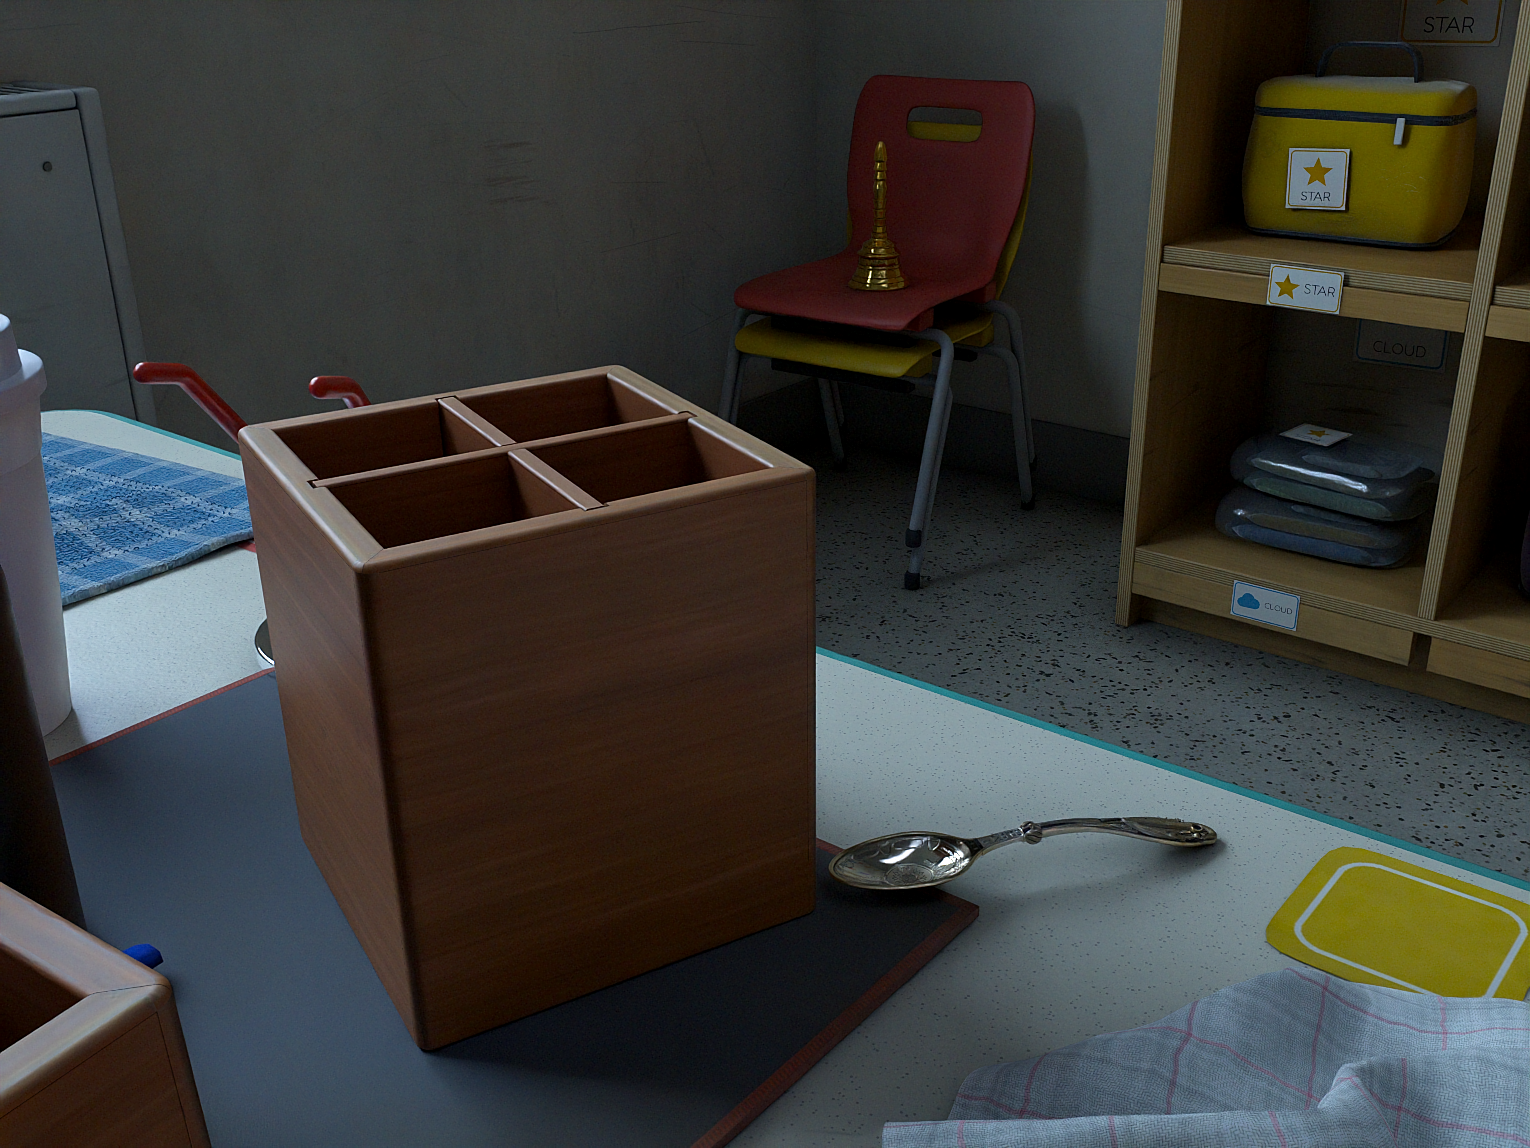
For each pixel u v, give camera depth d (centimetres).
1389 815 144.6
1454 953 46.4
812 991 44.6
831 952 46.3
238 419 60.6
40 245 132.7
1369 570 171.5
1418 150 155.7
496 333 192.4
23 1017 24.0
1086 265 211.8
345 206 170.6
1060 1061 40.4
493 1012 43.0
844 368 191.6
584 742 41.5
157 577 74.7
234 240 160.9
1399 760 153.7
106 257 137.8
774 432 241.3
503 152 186.3
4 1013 24.4
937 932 47.1
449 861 40.6
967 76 214.0
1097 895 49.5
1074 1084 39.8
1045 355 220.4
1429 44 174.2
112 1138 22.0
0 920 23.9
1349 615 164.9
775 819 45.9
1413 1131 37.0
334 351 174.1
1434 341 184.2
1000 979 45.7
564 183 195.3
